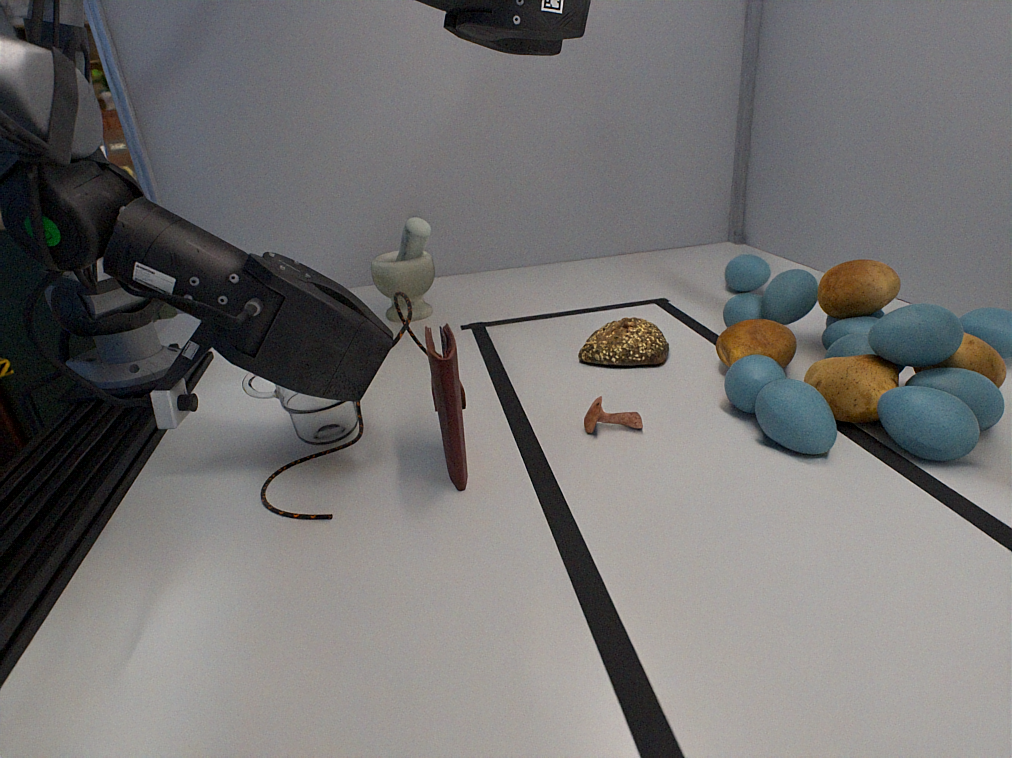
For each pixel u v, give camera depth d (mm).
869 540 444
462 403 564
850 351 632
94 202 435
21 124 387
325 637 398
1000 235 740
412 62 1052
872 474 517
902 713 323
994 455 529
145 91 992
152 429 644
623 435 604
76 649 403
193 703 359
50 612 436
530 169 1165
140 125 1009
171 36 969
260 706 354
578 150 1169
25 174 400
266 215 1103
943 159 799
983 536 439
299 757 325
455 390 500
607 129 1164
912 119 836
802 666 353
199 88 1005
